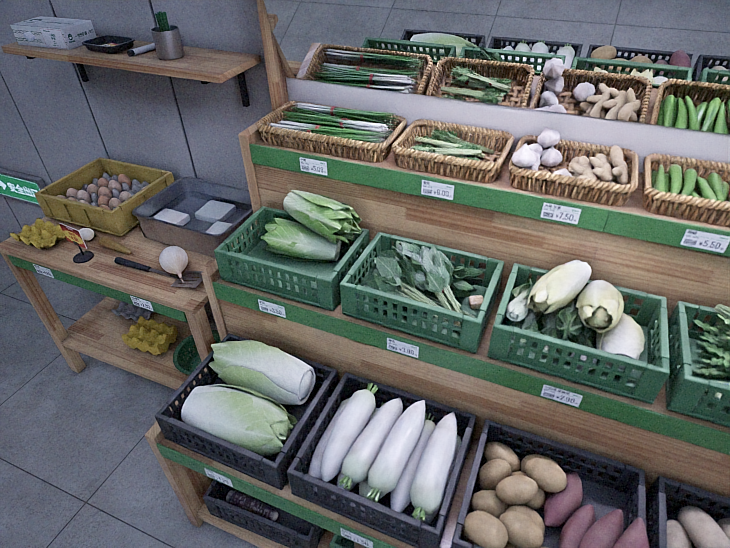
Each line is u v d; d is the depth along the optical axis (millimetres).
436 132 1232
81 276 1497
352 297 1128
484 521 947
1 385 1955
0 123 2051
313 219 1221
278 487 1126
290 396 1200
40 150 2051
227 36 1389
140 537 1499
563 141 1158
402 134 1199
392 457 1035
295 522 1440
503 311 1040
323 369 1276
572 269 1040
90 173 1841
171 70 1285
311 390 1274
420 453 1097
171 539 1493
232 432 1118
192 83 1535
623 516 1061
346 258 1190
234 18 1348
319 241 1266
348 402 1167
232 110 1535
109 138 1838
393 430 1085
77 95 1770
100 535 1506
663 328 994
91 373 1993
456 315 1033
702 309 1034
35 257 1558
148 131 1735
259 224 1377
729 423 922
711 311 1029
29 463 1695
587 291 1033
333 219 1199
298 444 1162
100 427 1799
